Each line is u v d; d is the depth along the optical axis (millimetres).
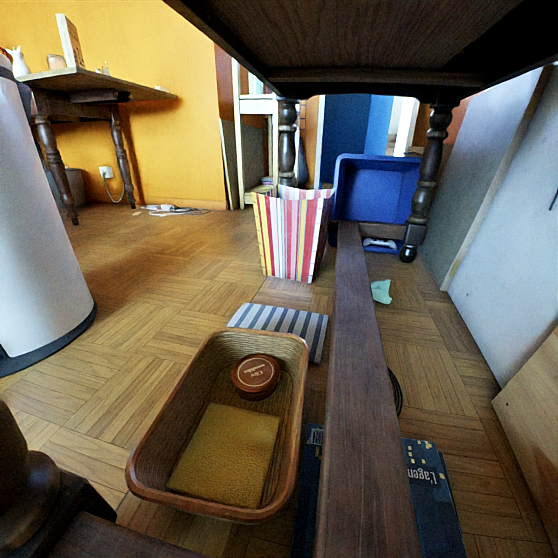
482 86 572
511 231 575
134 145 1725
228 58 1537
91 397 440
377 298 749
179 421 370
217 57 1414
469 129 906
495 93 752
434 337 626
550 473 299
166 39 1385
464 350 584
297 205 734
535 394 362
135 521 288
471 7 307
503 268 573
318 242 797
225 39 405
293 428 343
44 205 500
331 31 416
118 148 1596
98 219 1532
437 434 402
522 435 362
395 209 1335
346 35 428
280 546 275
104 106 1442
